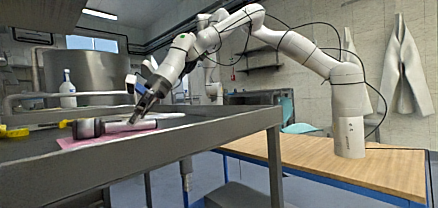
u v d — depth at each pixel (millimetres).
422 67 1931
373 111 2218
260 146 827
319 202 1367
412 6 1956
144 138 247
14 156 354
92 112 1040
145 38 6396
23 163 168
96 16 5218
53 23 266
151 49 5978
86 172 200
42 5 219
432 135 1917
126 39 5982
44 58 2259
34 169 173
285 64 2947
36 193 174
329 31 2485
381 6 2115
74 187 193
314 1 2589
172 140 278
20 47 4356
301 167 581
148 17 5508
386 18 2092
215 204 1051
